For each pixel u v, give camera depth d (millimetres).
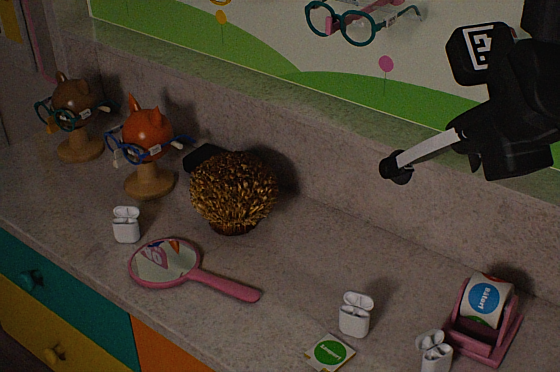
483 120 554
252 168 1090
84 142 1358
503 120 532
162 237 1142
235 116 1255
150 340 1058
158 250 1098
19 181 1297
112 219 1188
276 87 1107
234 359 918
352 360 911
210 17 1174
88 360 1284
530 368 892
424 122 985
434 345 877
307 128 1147
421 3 900
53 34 1381
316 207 1201
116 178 1296
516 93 500
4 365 1592
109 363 1220
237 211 1079
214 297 1019
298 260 1084
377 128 987
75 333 1262
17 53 1752
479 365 898
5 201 1243
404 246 1106
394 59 969
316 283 1038
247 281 1046
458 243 1050
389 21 808
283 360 915
